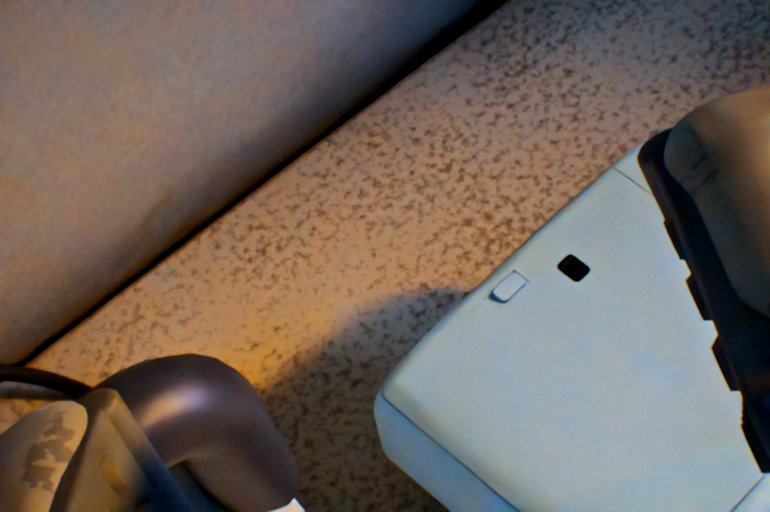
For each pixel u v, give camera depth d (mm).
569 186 641
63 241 623
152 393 427
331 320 623
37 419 122
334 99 679
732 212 101
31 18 542
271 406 609
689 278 105
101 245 639
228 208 677
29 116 570
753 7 673
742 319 93
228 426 441
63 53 562
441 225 638
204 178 655
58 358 626
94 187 615
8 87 555
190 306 631
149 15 578
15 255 610
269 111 656
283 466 478
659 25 672
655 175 113
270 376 614
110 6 563
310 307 626
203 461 451
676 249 112
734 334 92
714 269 99
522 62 670
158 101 609
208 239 644
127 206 635
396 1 665
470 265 628
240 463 457
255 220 646
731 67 660
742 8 673
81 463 116
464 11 699
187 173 646
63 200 608
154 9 578
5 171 579
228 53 618
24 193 592
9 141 571
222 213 677
